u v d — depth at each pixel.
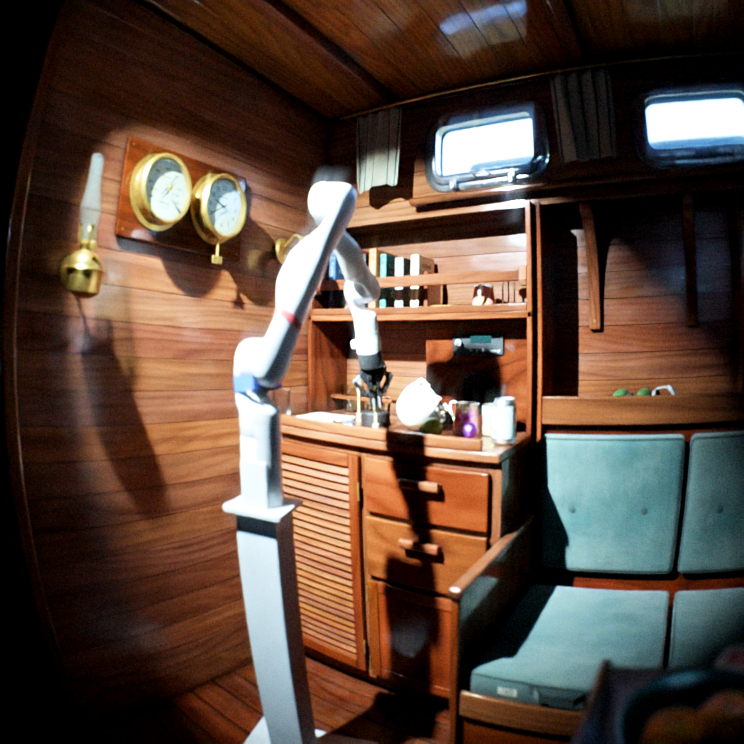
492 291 1.723
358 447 1.451
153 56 1.259
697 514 1.217
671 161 1.403
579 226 1.735
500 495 1.239
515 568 1.267
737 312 1.375
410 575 1.304
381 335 2.056
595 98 1.472
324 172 2.061
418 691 1.262
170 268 1.348
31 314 0.904
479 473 1.253
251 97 1.670
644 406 1.373
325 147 2.070
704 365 1.483
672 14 1.263
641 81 1.514
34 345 0.906
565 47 1.520
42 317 0.936
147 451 1.209
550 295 1.664
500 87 1.736
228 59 1.547
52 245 0.973
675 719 0.294
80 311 1.050
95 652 0.858
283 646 0.892
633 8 1.274
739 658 0.373
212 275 1.504
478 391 1.696
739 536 1.147
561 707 0.813
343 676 1.417
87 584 0.915
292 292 1.060
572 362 1.696
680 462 1.254
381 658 1.318
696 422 1.294
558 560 1.409
